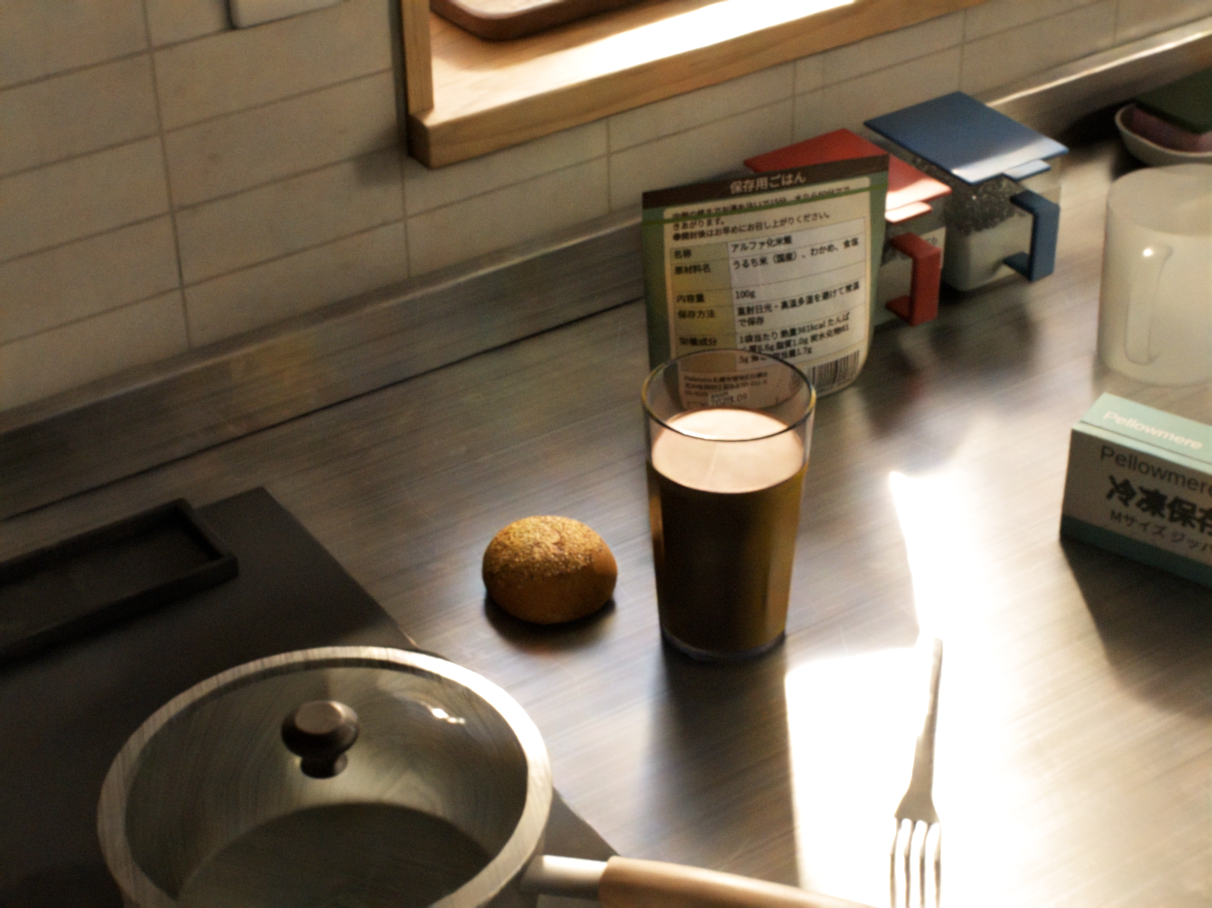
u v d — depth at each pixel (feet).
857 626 4.046
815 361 4.589
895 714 3.849
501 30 4.747
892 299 4.822
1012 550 4.226
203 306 4.459
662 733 3.817
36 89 4.046
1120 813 3.643
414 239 4.672
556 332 4.892
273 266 4.508
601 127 4.811
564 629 4.050
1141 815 3.639
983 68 5.378
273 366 4.531
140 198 4.267
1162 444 4.085
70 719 3.816
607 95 4.673
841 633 4.031
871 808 3.661
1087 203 5.342
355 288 4.646
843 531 4.282
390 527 4.312
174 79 4.191
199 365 4.433
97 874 3.514
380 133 4.503
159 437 4.456
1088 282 5.038
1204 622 4.043
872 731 3.814
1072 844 3.587
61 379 4.355
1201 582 4.128
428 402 4.670
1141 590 4.121
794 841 3.601
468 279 4.707
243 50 4.243
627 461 4.484
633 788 3.707
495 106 4.532
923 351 4.808
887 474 4.435
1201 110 5.420
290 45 4.295
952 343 4.833
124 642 3.984
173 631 4.007
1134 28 5.612
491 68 4.678
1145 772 3.722
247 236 4.441
